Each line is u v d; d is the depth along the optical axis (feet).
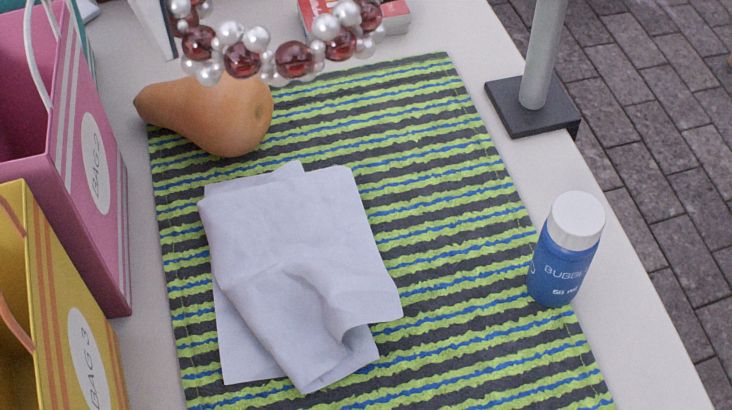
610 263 1.660
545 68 1.789
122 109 1.970
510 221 1.717
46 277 1.106
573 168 1.826
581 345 1.526
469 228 1.708
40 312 1.017
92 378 1.219
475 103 1.958
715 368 3.960
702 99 5.239
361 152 1.845
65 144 1.269
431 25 2.147
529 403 1.453
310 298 1.532
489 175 1.798
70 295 1.236
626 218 4.604
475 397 1.465
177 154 1.852
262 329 1.504
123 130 1.924
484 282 1.623
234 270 1.632
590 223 1.372
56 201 1.243
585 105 5.186
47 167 1.171
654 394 1.465
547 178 1.808
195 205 1.757
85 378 1.169
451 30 2.133
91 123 1.504
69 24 1.407
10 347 1.479
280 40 2.116
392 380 1.492
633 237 4.518
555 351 1.520
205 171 1.818
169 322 1.589
